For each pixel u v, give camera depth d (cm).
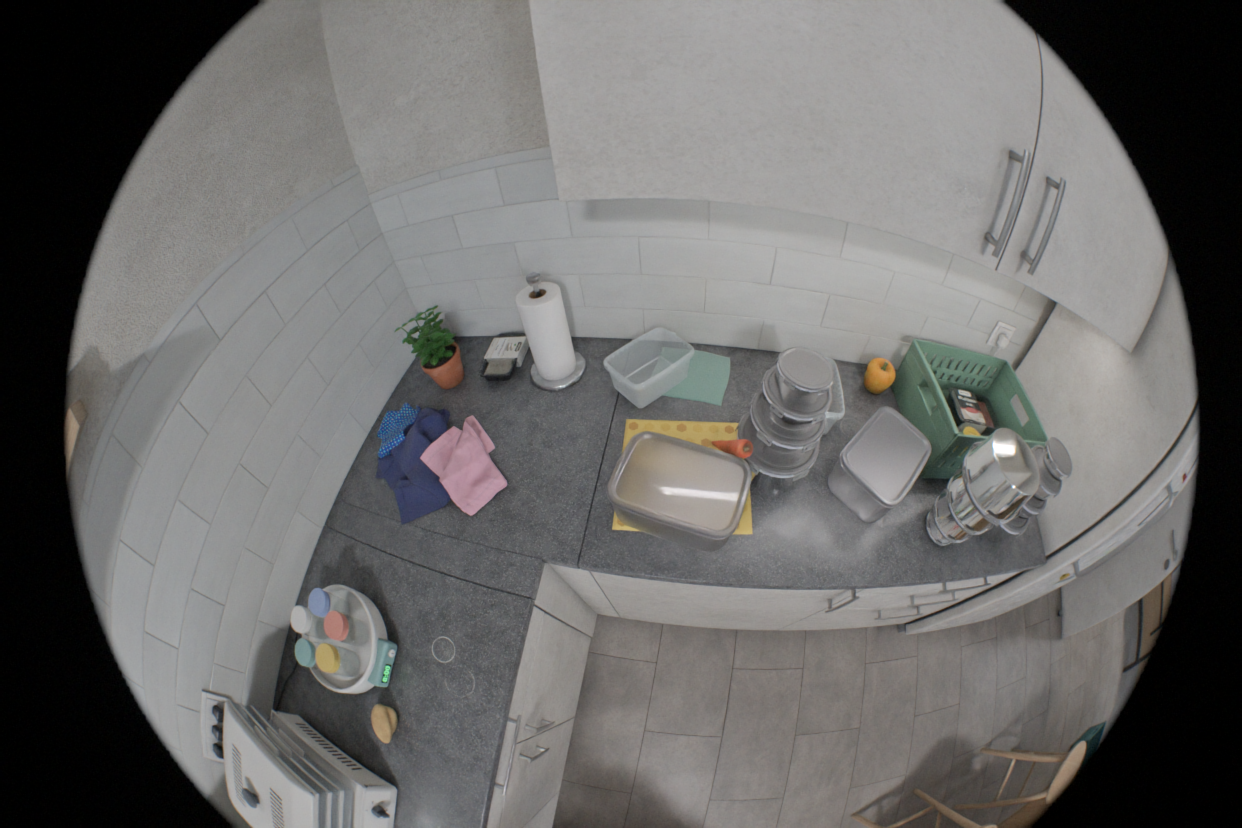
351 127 51.4
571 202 70.8
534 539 68.5
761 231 69.2
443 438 81.8
